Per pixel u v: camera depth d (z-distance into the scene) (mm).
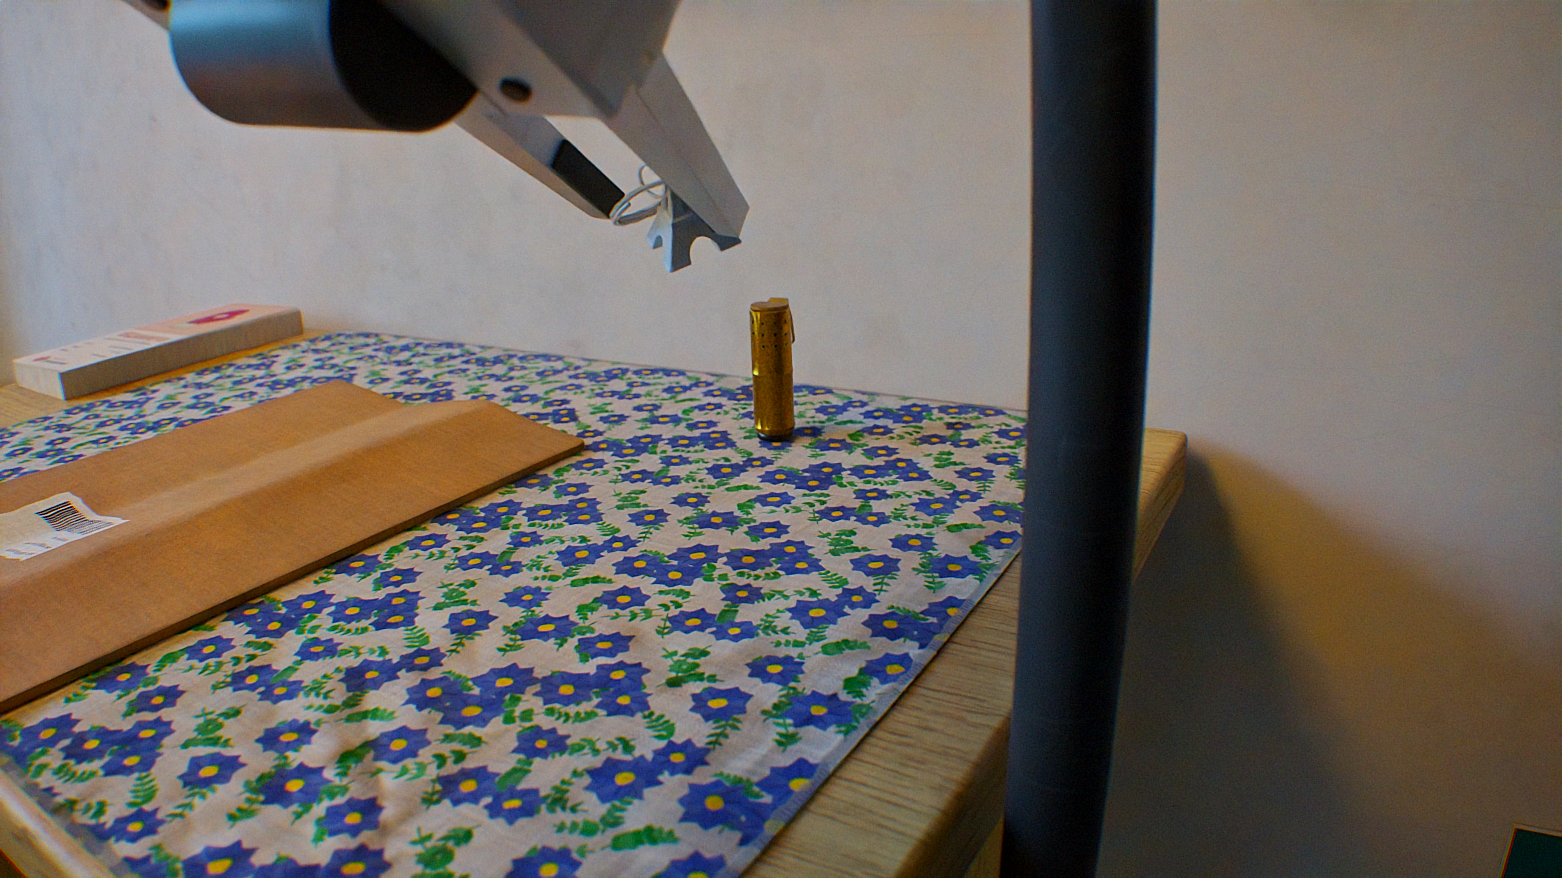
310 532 394
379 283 792
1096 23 177
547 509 428
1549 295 399
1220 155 461
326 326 845
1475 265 413
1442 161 409
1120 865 592
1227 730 535
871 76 540
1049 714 221
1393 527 462
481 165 701
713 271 626
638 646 317
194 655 311
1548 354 405
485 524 414
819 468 464
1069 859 231
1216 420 496
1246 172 456
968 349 556
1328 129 432
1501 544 436
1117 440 201
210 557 368
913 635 318
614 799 245
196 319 791
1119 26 177
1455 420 435
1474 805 470
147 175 950
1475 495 438
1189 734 547
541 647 318
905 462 466
